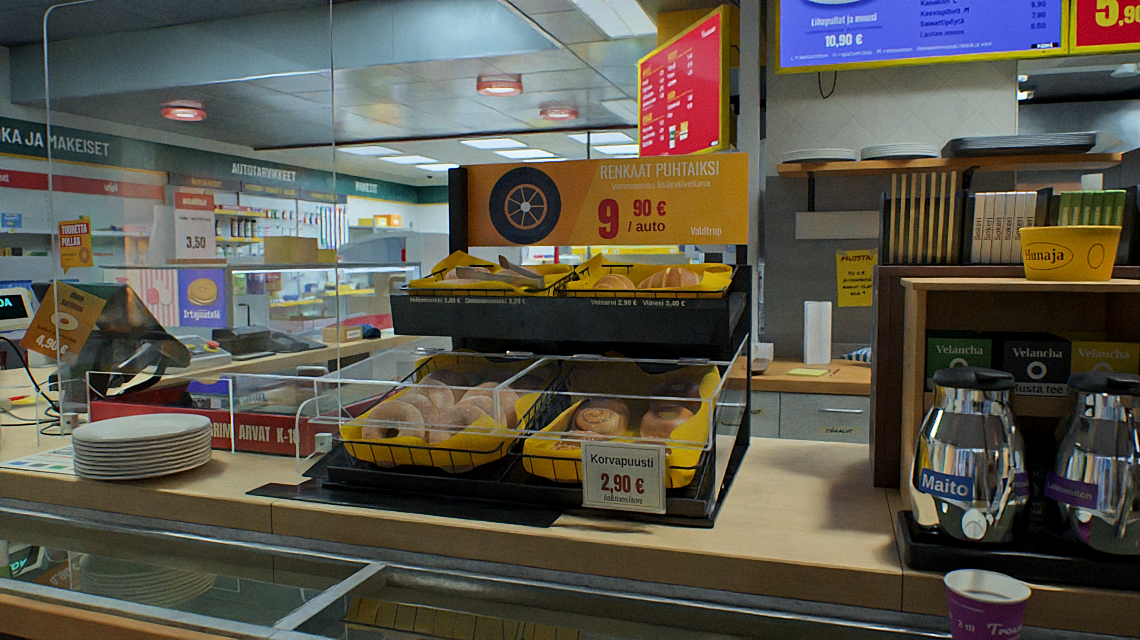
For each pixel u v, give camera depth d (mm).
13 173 6176
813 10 2927
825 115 3015
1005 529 859
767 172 3095
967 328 1134
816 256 3057
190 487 1218
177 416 1397
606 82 5674
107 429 1319
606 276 1343
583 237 1536
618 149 9105
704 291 1204
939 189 2906
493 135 7927
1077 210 1114
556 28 4332
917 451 921
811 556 927
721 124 3191
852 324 3032
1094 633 820
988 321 1125
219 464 1357
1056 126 6063
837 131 3007
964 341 994
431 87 5807
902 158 2731
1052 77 5405
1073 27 2664
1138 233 2551
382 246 4497
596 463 1029
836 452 1424
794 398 2555
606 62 5093
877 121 2959
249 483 1241
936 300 1145
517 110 6733
